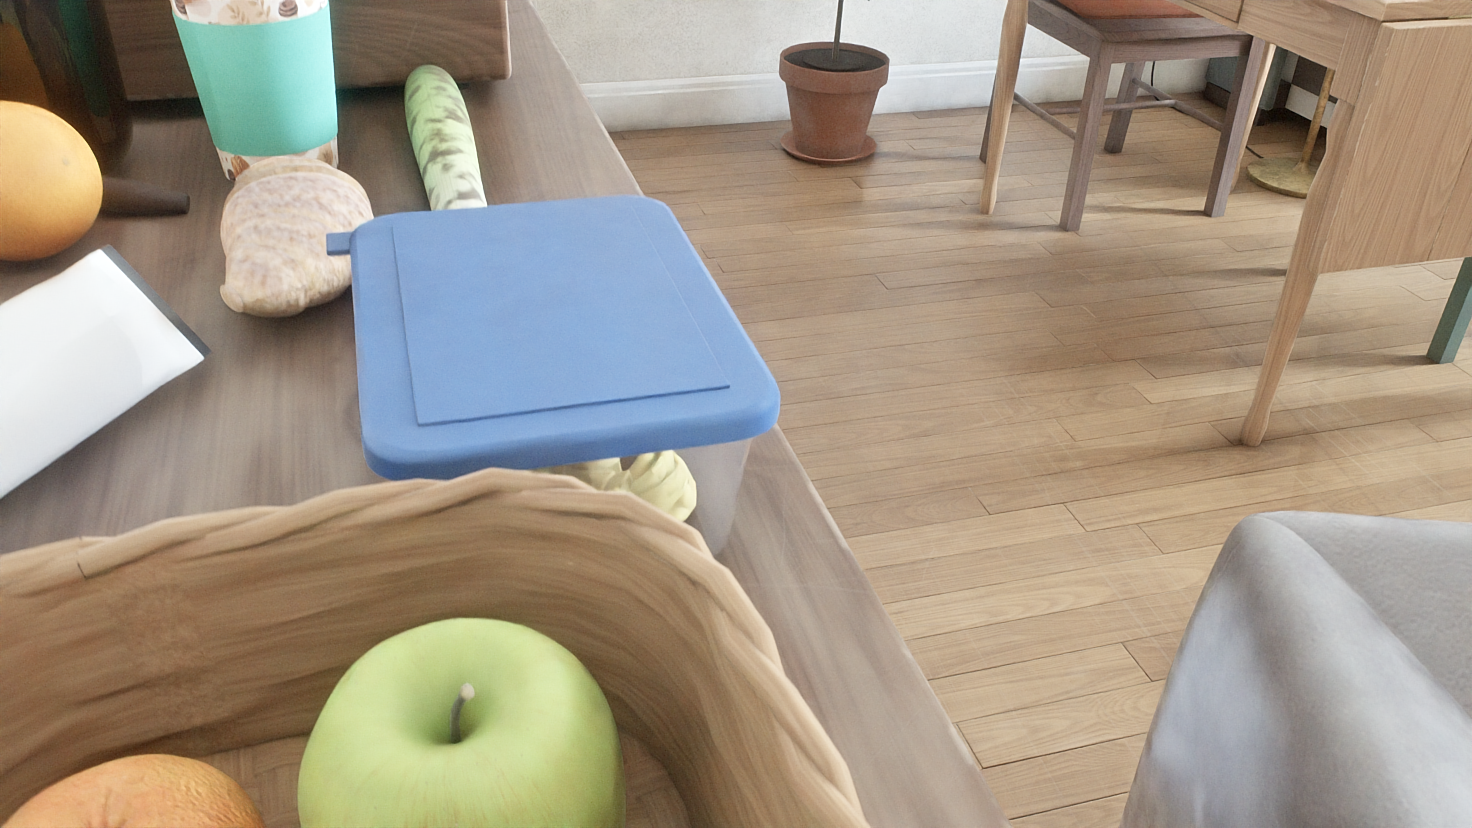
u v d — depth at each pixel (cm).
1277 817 56.6
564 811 25.4
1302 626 59.6
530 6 101.1
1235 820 61.4
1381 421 213.2
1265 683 60.2
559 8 306.9
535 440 34.4
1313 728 55.3
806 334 233.7
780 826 25.1
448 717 27.2
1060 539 182.0
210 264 58.5
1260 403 200.8
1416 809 50.0
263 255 50.1
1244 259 269.3
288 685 32.6
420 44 77.0
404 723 26.3
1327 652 57.9
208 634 31.0
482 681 27.1
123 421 46.8
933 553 178.3
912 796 32.7
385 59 76.9
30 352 41.4
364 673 26.9
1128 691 155.7
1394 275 264.6
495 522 32.2
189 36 62.1
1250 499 192.2
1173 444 204.9
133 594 30.0
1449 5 162.2
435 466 33.7
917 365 224.9
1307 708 56.2
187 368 48.6
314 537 30.8
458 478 31.9
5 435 39.8
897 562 176.2
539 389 36.5
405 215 47.2
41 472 43.9
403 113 77.7
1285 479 197.2
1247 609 63.9
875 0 329.4
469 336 39.1
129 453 45.0
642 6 312.5
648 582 31.2
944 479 194.2
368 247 44.7
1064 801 140.4
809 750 24.6
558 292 41.9
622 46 316.5
